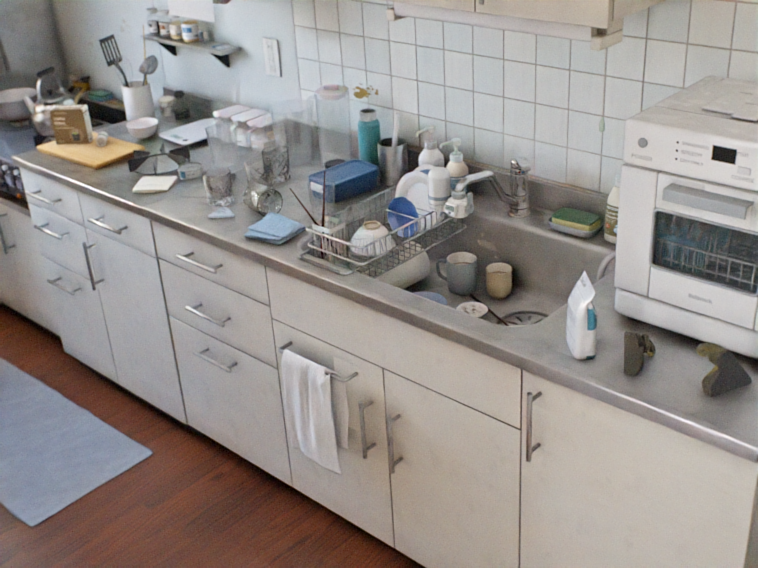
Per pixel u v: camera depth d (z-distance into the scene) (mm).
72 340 3470
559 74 2384
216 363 2742
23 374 3584
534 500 2095
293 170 2938
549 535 2104
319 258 2383
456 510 2299
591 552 2033
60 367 3621
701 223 1839
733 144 1707
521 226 2490
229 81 3306
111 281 3082
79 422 3286
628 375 1846
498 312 2465
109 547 2735
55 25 3953
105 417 3311
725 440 1665
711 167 1751
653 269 1919
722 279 1996
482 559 2302
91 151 3151
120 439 3187
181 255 2658
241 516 2820
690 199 1766
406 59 2711
